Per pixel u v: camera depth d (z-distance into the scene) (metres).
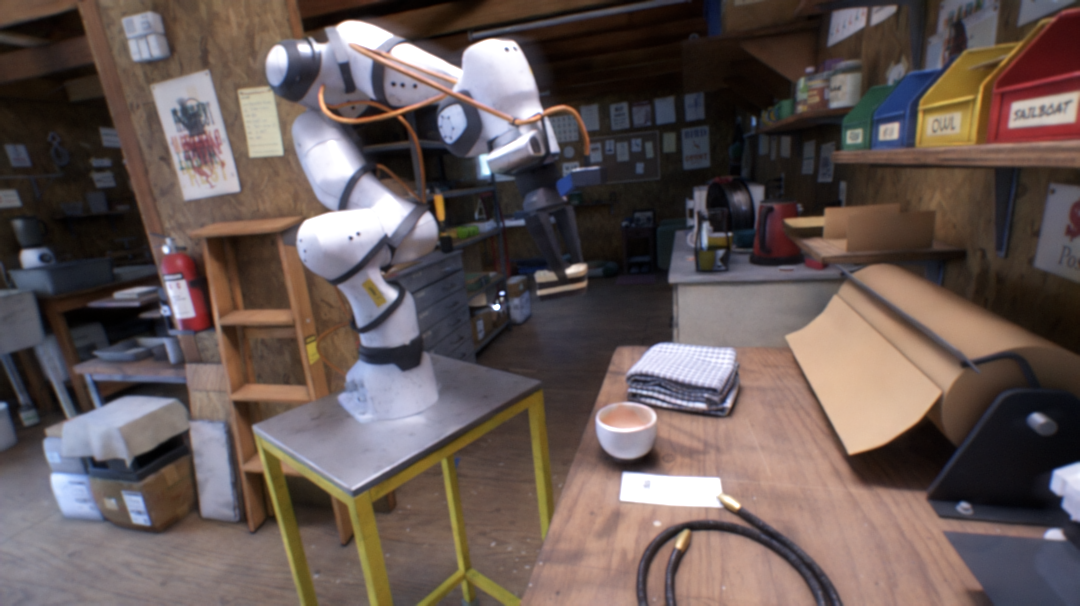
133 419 1.964
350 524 1.898
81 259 3.478
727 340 1.718
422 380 0.970
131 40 1.673
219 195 1.806
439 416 0.934
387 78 0.832
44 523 2.185
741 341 1.706
